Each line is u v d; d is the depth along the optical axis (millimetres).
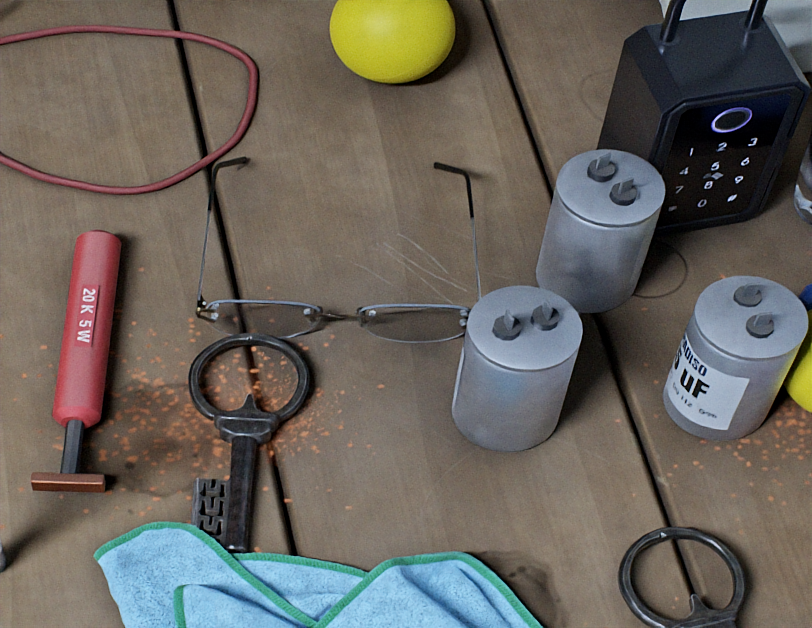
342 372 948
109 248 960
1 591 866
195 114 1076
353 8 1019
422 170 1028
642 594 885
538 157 1053
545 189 1026
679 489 919
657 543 901
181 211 1002
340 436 926
